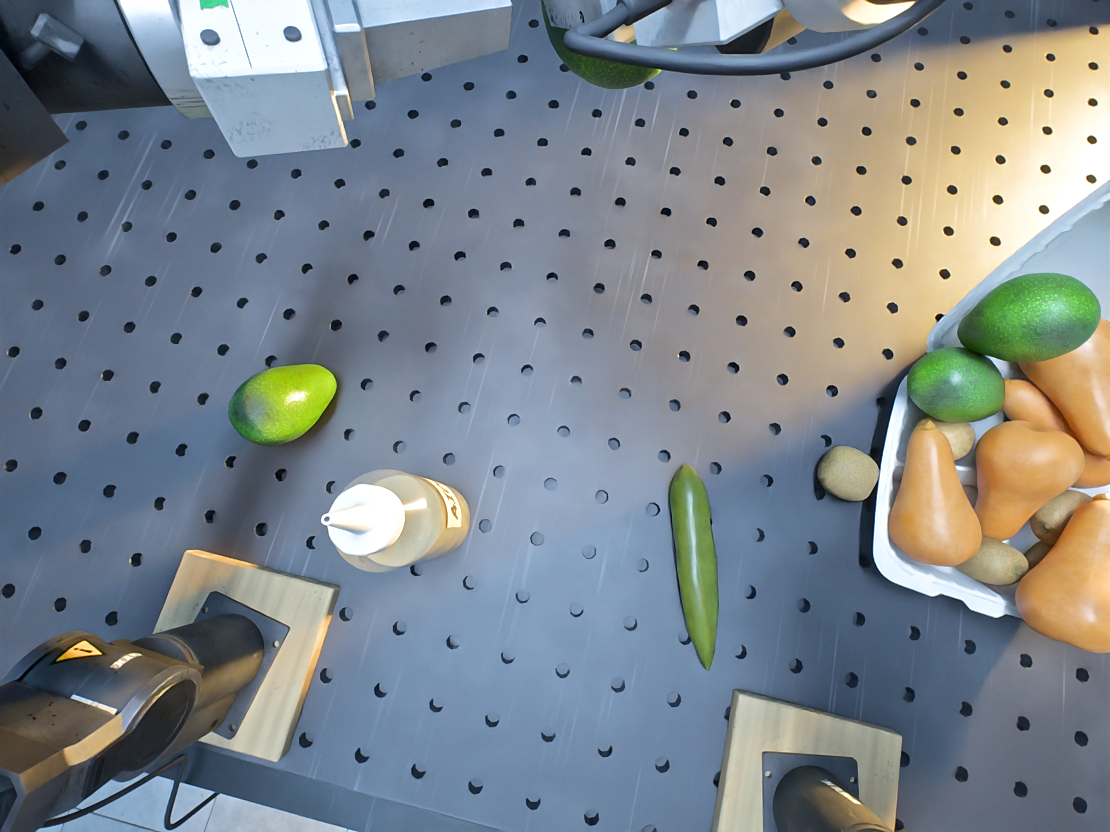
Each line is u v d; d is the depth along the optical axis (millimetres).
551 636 457
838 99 586
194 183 552
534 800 439
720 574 470
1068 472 397
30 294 522
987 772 437
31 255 531
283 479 496
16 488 480
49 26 167
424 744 437
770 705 432
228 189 551
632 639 457
